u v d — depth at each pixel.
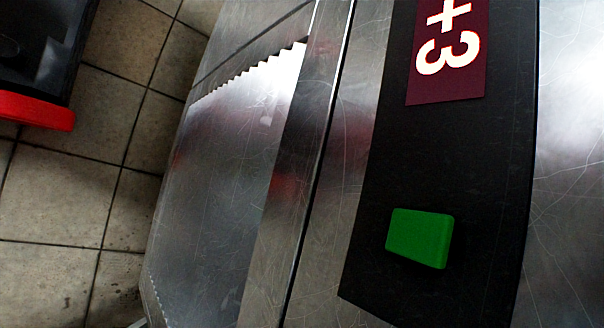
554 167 0.078
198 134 0.452
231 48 0.436
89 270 0.611
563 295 0.068
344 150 0.162
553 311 0.069
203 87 0.517
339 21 0.202
